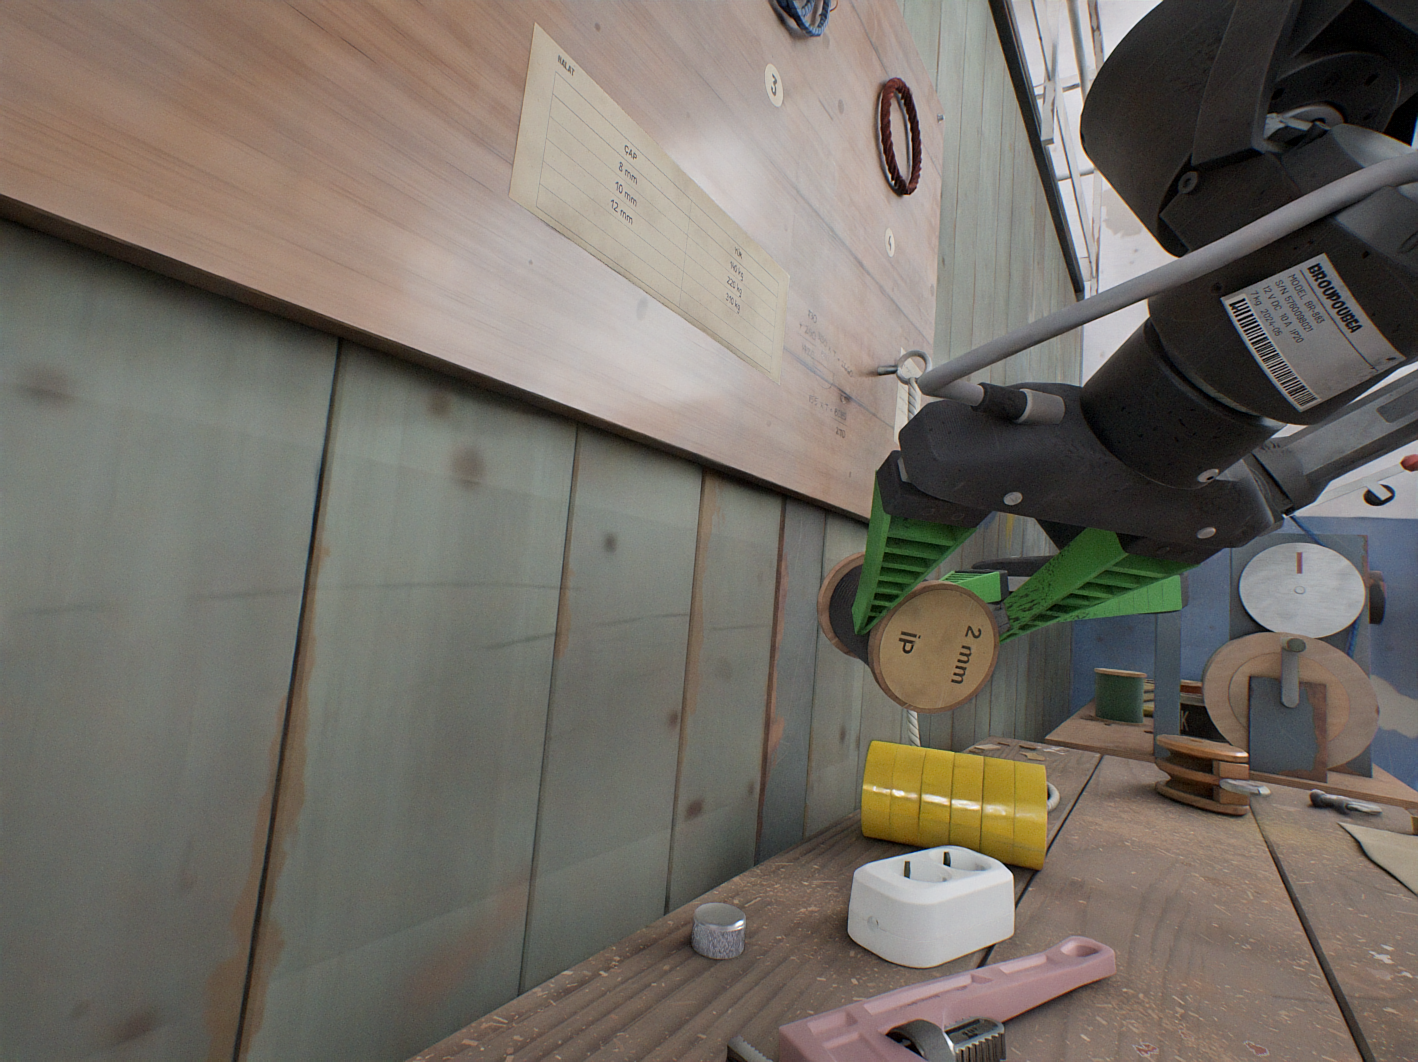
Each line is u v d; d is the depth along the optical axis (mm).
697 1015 345
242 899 286
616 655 474
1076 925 483
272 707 293
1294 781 1172
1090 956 402
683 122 491
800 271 645
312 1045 310
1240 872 624
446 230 335
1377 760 2359
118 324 249
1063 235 2312
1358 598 1264
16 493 229
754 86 571
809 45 653
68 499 239
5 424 226
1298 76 179
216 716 276
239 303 280
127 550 252
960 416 234
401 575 341
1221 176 189
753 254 573
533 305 380
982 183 1313
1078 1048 345
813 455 673
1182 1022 377
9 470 227
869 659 337
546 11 385
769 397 600
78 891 244
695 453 511
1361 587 1264
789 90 622
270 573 292
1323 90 184
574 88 402
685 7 491
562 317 398
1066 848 646
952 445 228
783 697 674
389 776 337
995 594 509
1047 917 492
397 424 338
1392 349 171
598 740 460
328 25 288
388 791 337
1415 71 189
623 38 437
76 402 240
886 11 819
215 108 255
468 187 344
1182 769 853
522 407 402
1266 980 432
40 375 233
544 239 386
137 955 258
